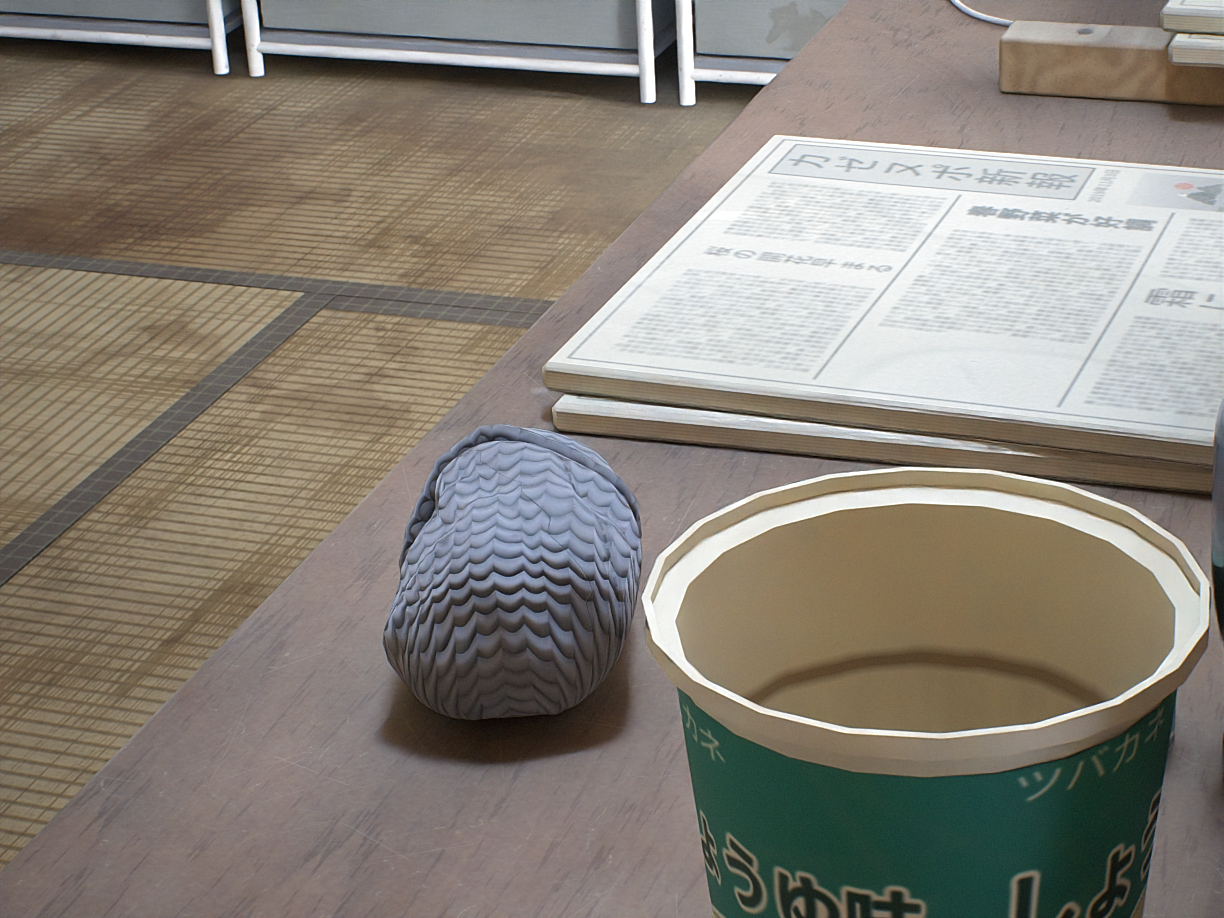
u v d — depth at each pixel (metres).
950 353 0.774
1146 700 0.437
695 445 0.770
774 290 0.822
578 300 0.870
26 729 1.750
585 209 2.541
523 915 0.571
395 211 2.563
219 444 2.121
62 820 0.613
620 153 2.674
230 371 2.246
